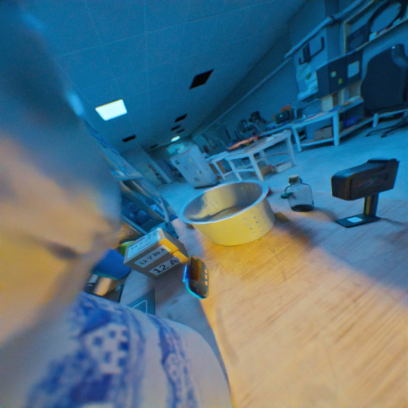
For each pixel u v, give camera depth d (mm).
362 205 213
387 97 1710
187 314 174
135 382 61
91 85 1980
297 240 205
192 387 81
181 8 1520
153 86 2647
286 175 2218
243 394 103
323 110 2507
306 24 2433
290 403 93
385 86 1656
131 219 1246
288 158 2990
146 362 71
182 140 10100
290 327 125
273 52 3292
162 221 1047
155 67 2194
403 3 1859
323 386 93
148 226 1018
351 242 170
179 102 3882
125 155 6543
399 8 1913
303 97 3009
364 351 99
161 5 1407
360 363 95
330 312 123
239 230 216
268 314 140
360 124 2505
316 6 2230
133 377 62
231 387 109
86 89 2010
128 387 58
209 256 251
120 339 70
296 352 111
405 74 1471
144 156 6854
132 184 1345
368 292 125
